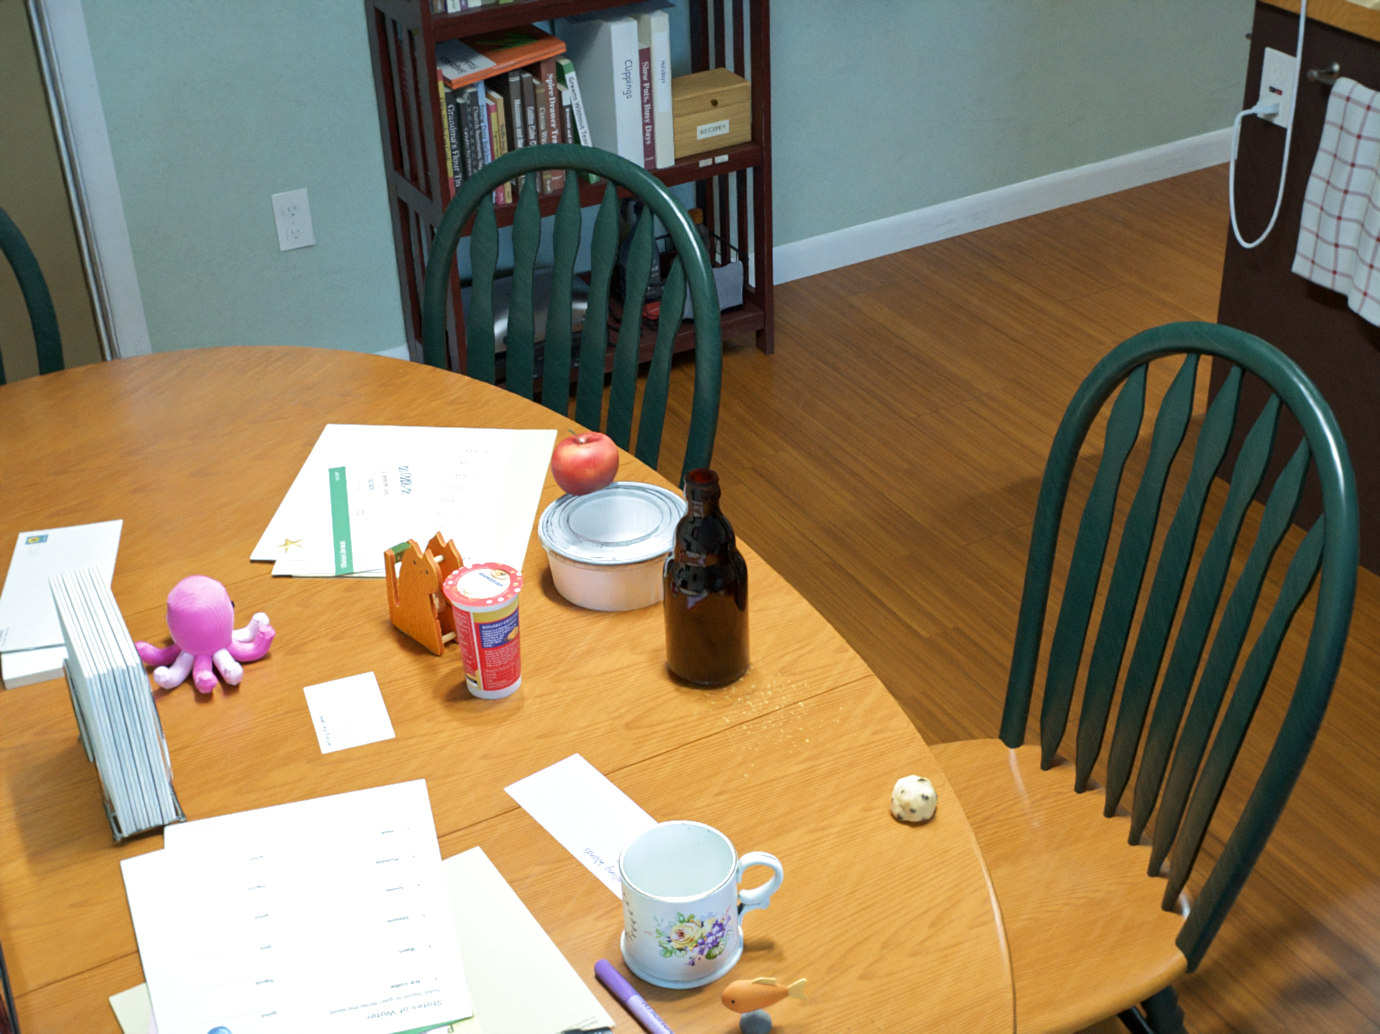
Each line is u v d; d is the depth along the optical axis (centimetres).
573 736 167.4
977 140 435.2
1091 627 308.3
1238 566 321.9
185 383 227.5
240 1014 139.9
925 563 325.8
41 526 200.7
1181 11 448.2
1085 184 456.0
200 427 218.1
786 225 419.2
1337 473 163.9
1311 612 309.8
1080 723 202.5
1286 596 170.0
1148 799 193.4
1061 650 202.3
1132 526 191.5
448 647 179.5
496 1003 140.4
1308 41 298.0
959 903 148.1
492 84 349.5
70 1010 141.6
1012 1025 137.7
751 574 188.4
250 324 366.6
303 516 199.5
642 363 393.0
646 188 218.7
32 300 240.8
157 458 212.3
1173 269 423.3
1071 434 197.5
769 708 169.9
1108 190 460.6
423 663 177.5
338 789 162.3
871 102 415.7
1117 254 431.1
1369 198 289.9
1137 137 459.3
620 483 192.0
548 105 346.5
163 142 342.3
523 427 215.5
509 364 237.8
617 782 161.9
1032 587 205.5
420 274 365.3
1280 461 330.9
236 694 174.3
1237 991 240.2
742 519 339.9
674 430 368.5
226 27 338.6
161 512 202.3
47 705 173.9
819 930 146.1
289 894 150.6
